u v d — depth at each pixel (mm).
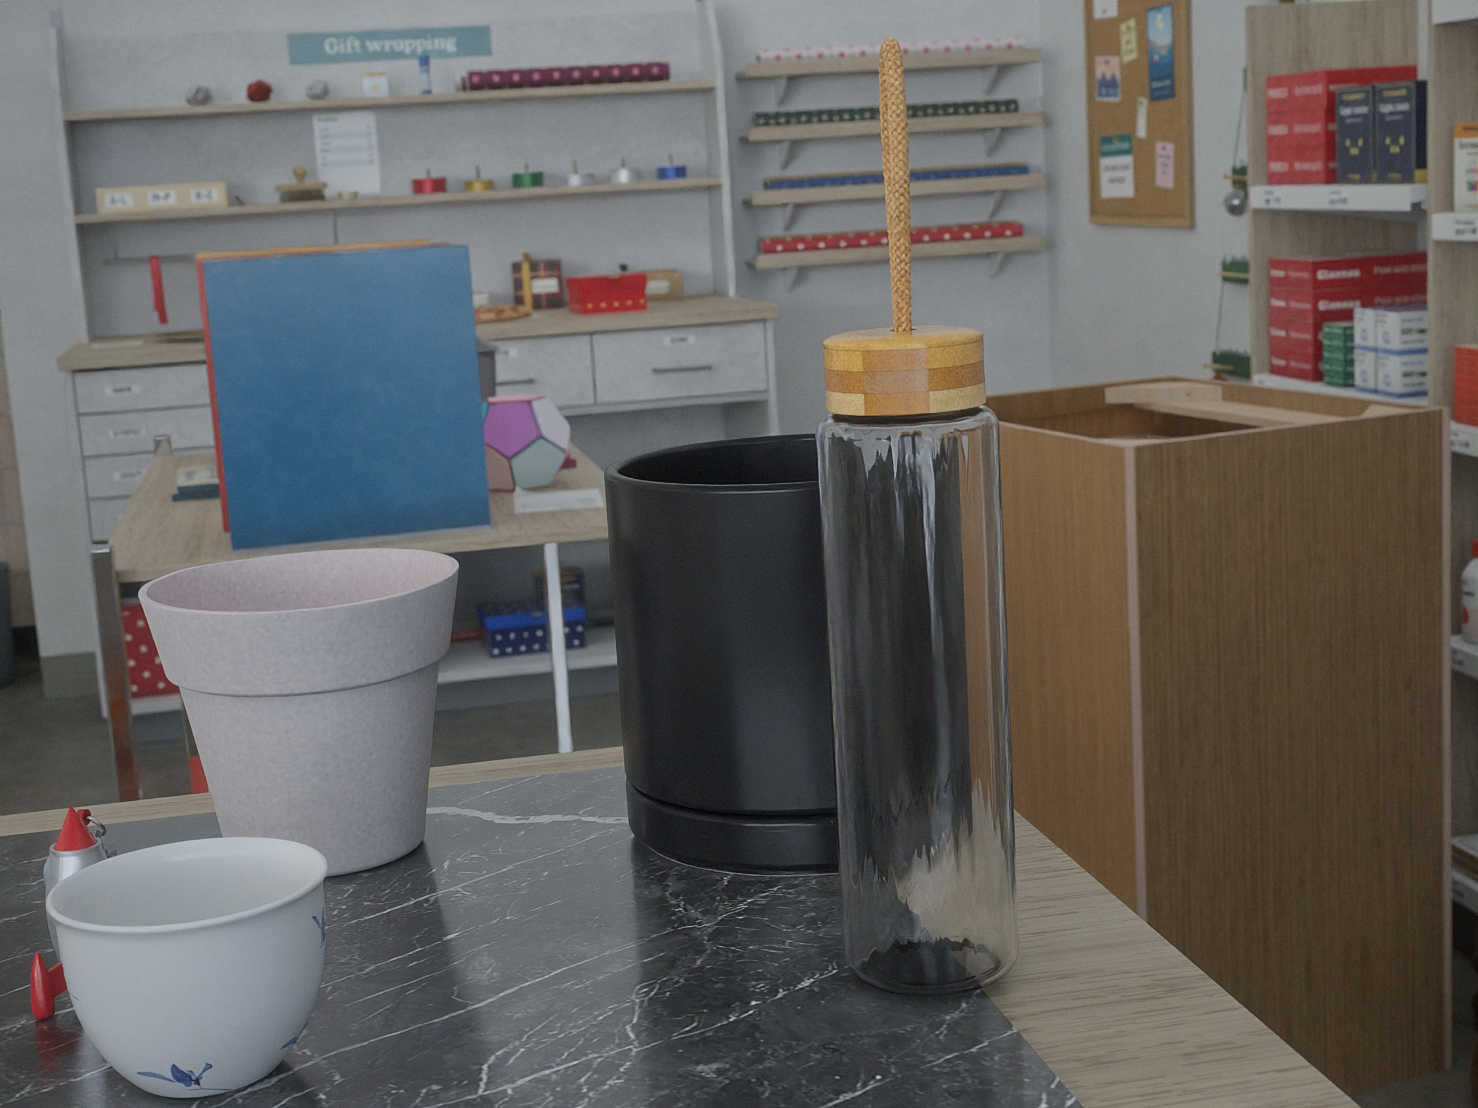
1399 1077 2794
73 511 5359
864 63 5434
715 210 5477
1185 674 2579
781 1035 683
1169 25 4806
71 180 5084
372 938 794
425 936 792
